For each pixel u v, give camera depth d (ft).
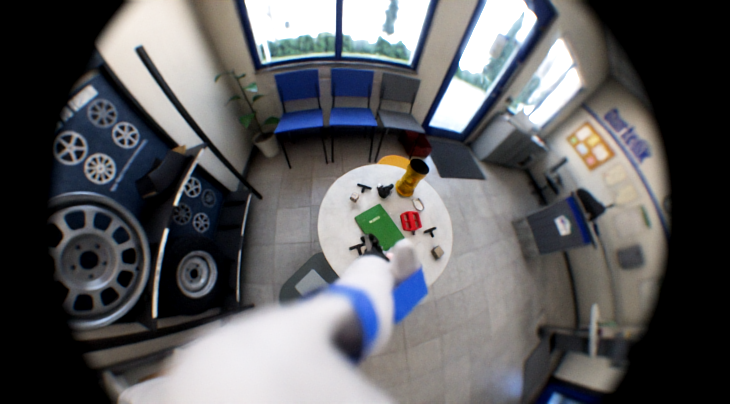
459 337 2.562
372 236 0.807
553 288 3.074
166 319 0.824
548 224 2.734
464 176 5.130
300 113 3.515
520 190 5.644
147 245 0.672
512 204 4.955
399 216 2.092
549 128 3.981
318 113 3.530
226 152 2.983
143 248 0.617
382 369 2.210
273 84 3.018
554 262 3.734
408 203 2.209
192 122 1.188
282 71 2.733
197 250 1.590
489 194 4.940
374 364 2.269
